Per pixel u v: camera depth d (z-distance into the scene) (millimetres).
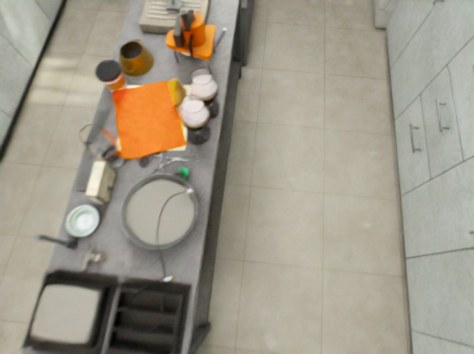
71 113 2032
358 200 1817
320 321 1589
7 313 1605
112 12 2348
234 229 1760
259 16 2327
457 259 1200
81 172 968
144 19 1148
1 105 1805
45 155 1925
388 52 2205
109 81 987
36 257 1706
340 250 1716
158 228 857
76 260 879
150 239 847
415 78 1667
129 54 1140
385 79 2121
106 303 830
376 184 1852
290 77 2127
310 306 1615
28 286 1652
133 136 1014
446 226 1287
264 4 2371
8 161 1912
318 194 1831
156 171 975
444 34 1433
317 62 2173
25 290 1645
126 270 870
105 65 998
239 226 1766
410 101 1700
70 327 773
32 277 1669
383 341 1555
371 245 1725
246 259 1701
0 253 1714
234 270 1681
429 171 1454
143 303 832
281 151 1930
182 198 887
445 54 1410
